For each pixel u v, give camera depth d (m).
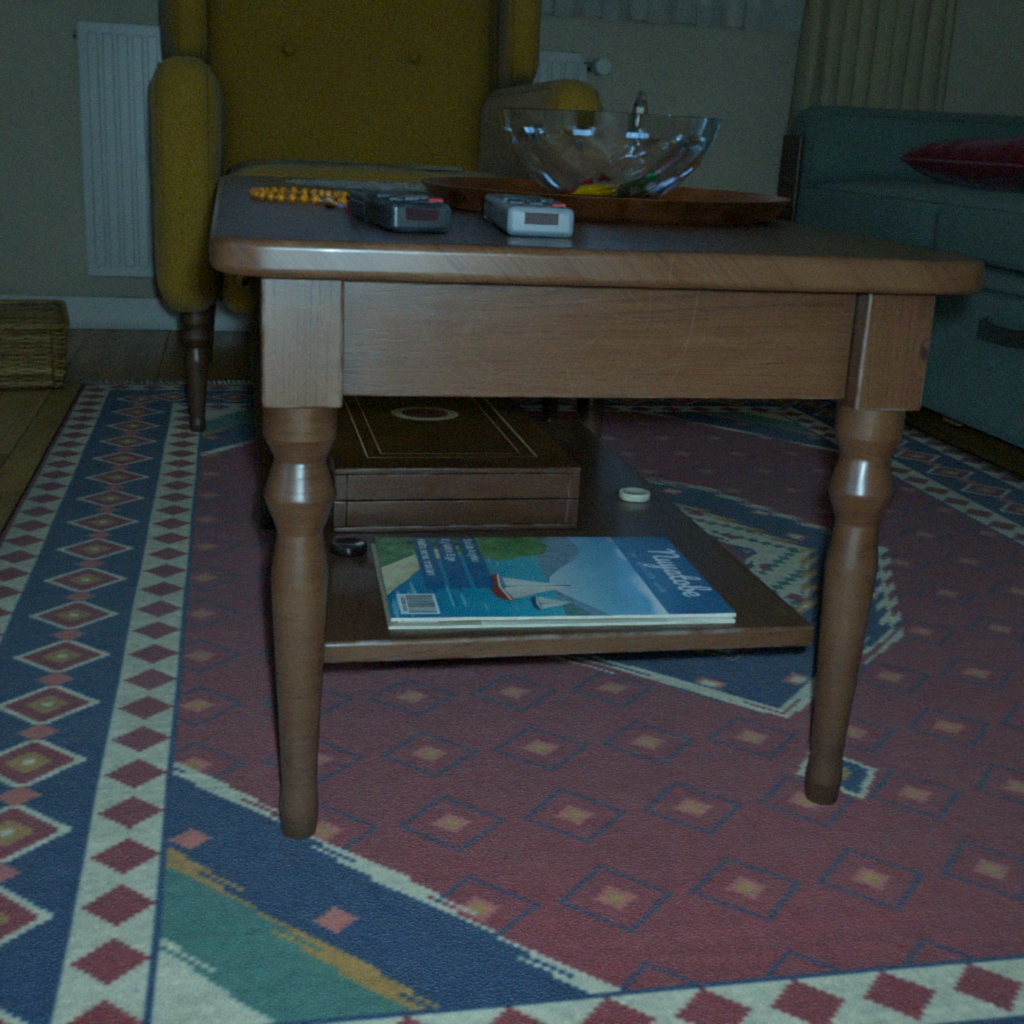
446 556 1.159
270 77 2.650
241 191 1.285
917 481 2.128
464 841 0.986
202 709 1.183
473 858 0.964
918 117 3.012
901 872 0.975
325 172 2.116
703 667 1.335
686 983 0.834
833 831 1.028
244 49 2.636
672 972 0.844
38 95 3.068
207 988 0.806
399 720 1.181
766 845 1.003
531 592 1.080
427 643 0.984
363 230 0.899
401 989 0.814
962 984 0.847
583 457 1.559
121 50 2.994
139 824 0.987
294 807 0.968
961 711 1.261
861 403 0.956
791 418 2.566
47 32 3.034
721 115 3.419
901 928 0.905
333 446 1.289
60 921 0.865
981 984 0.848
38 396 2.458
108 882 0.911
